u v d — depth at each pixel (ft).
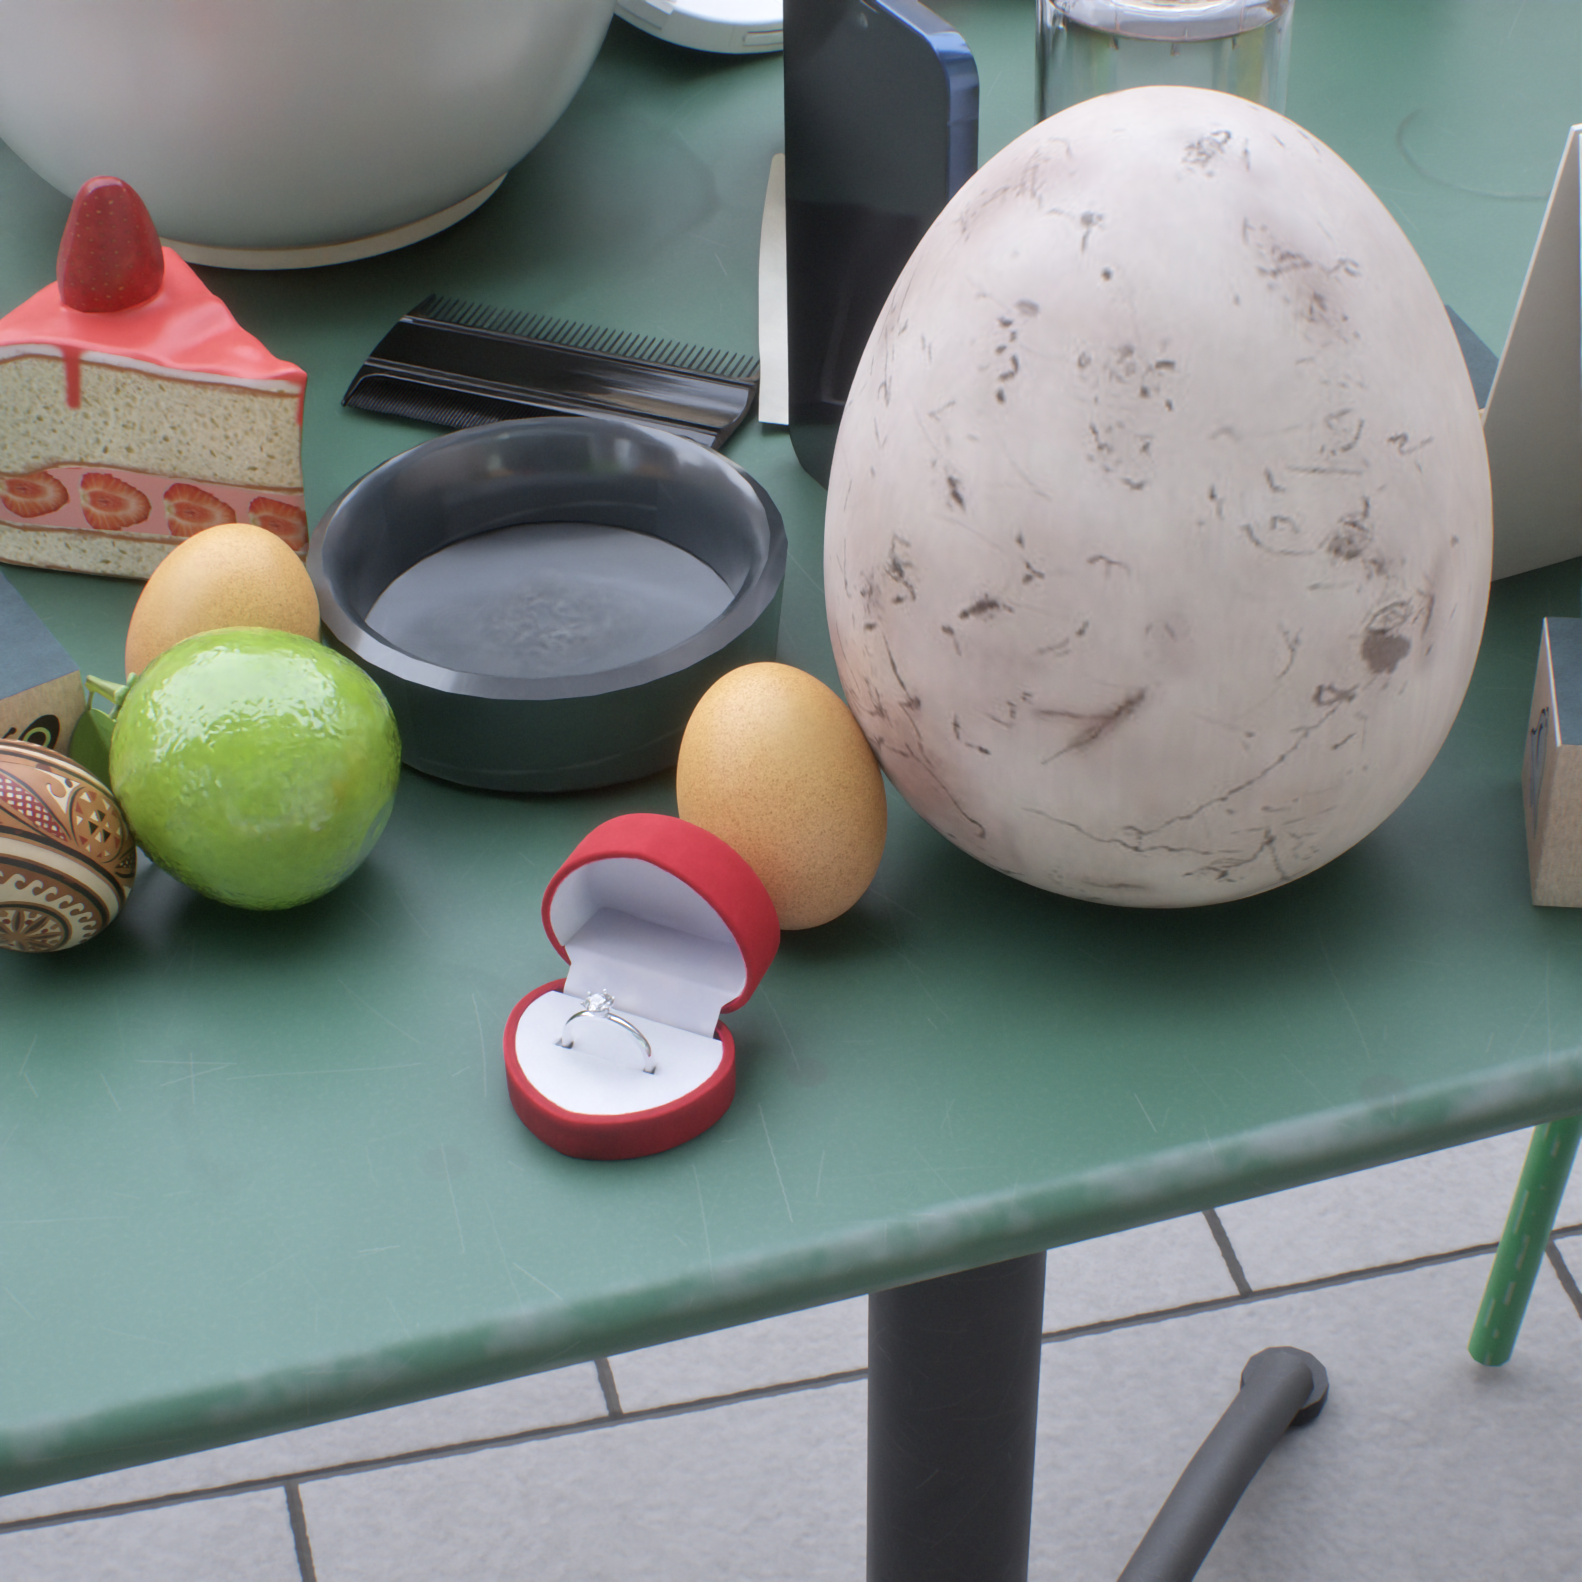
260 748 2.413
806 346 2.869
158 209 3.079
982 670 2.311
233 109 2.959
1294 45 3.514
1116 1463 5.231
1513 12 3.571
